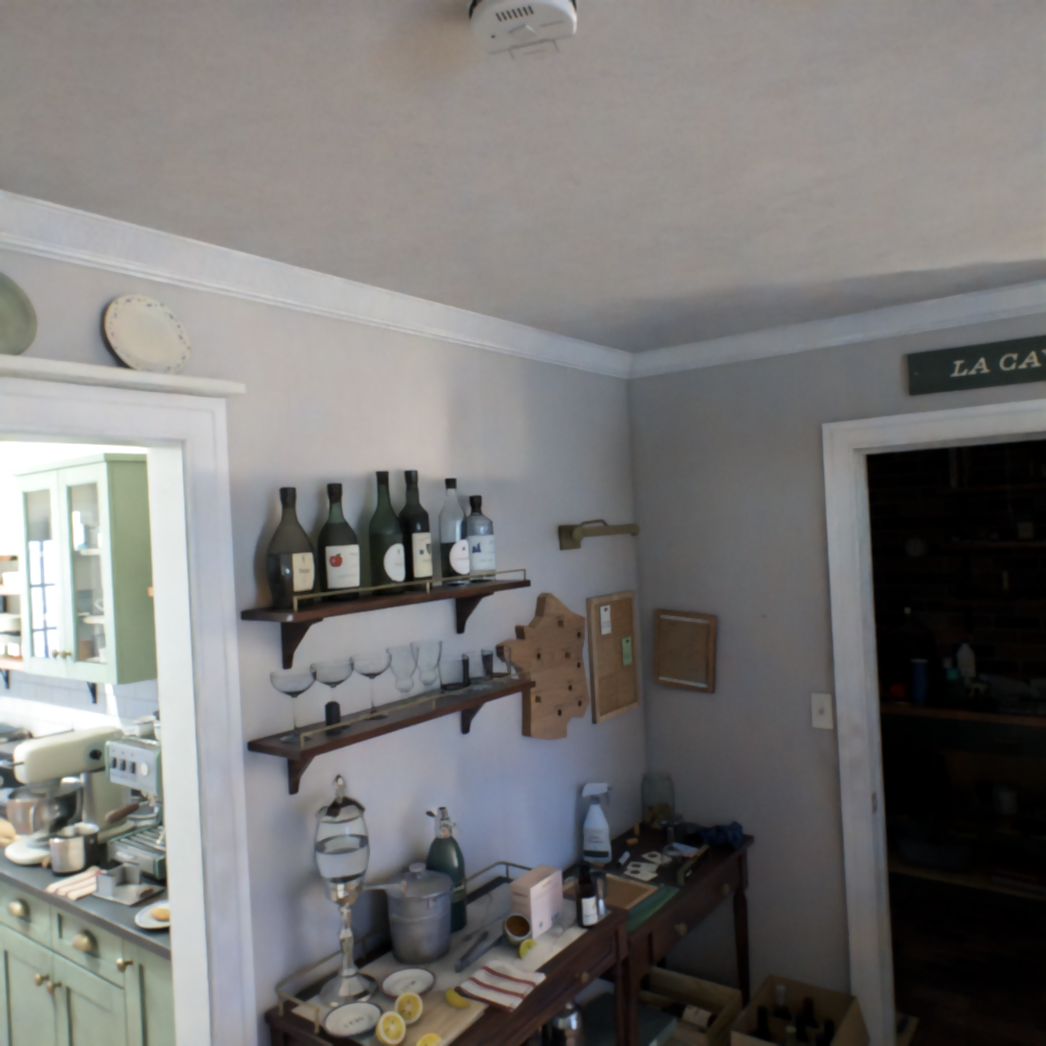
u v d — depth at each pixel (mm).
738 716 2944
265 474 1868
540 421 2709
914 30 1063
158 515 1765
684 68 1126
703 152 1391
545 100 1192
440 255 1849
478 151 1344
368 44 1033
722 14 1008
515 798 2525
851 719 2704
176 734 1748
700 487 3004
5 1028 2605
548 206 1594
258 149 1298
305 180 1421
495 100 1185
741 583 2924
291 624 1859
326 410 2013
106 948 2241
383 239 1729
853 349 2683
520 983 1839
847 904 2722
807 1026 2669
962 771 4454
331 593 1787
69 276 1548
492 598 2479
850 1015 2595
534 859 2587
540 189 1510
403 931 1957
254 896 1801
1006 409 2420
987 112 1299
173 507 1732
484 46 974
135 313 1638
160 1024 2094
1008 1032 2980
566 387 2837
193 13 955
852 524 2685
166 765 1774
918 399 2575
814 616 2779
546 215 1640
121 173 1358
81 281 1565
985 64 1155
